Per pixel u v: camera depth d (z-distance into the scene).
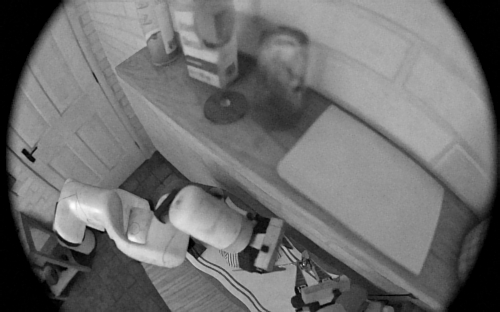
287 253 0.773
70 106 1.055
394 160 0.257
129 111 1.540
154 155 2.038
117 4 0.525
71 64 0.901
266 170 0.258
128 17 0.552
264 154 0.269
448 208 0.220
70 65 0.899
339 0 0.195
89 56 0.975
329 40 0.246
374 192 0.236
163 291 0.809
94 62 1.033
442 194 0.227
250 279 0.725
